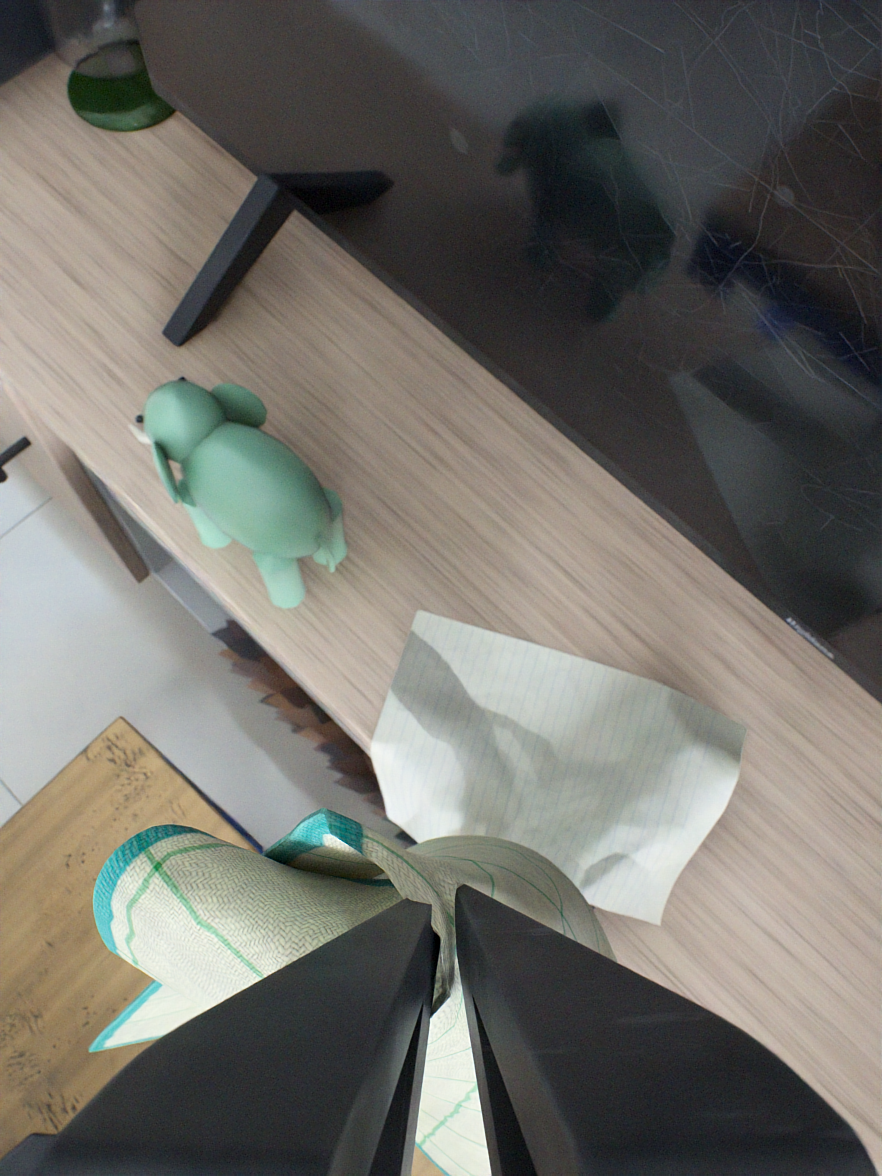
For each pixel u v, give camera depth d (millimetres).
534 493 646
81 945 567
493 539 634
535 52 391
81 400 661
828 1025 535
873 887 562
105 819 593
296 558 564
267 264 706
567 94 394
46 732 1102
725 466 488
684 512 546
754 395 436
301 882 163
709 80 340
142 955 174
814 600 512
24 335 678
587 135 401
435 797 572
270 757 1100
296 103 550
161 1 582
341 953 108
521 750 584
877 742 593
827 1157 65
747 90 332
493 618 614
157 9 592
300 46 508
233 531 550
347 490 643
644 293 443
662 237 410
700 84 344
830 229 346
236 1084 76
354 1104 74
